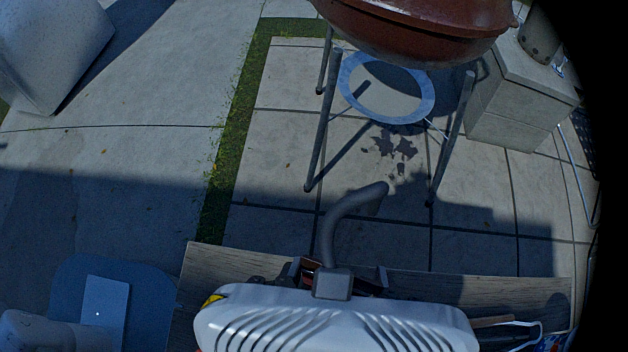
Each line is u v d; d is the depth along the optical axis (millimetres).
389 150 1062
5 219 1271
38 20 1055
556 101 635
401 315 76
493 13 309
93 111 1413
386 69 822
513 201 901
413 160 1035
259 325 81
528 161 940
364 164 1061
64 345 480
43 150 1392
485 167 971
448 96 1118
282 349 76
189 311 355
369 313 79
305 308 82
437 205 957
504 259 832
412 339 70
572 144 911
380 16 382
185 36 1513
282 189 1074
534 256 802
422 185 994
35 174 1336
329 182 1057
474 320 268
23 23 980
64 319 700
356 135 1110
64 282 743
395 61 501
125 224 1122
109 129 1333
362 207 1004
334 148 1104
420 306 80
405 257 915
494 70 739
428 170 1013
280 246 1000
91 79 1536
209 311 85
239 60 1356
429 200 928
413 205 975
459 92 1078
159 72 1424
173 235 1073
